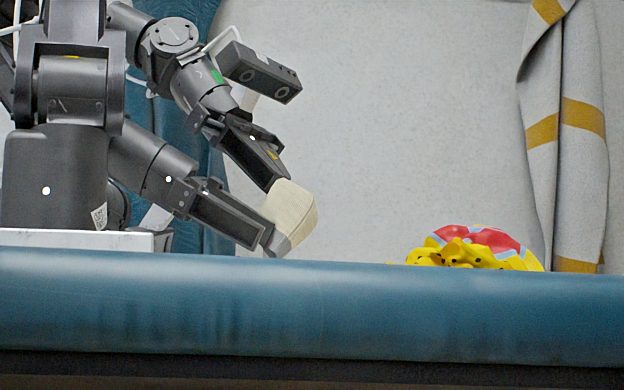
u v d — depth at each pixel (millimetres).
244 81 1331
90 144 1007
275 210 1287
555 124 2598
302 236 1283
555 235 2584
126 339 859
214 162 2367
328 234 2551
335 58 2636
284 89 1378
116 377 877
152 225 1233
